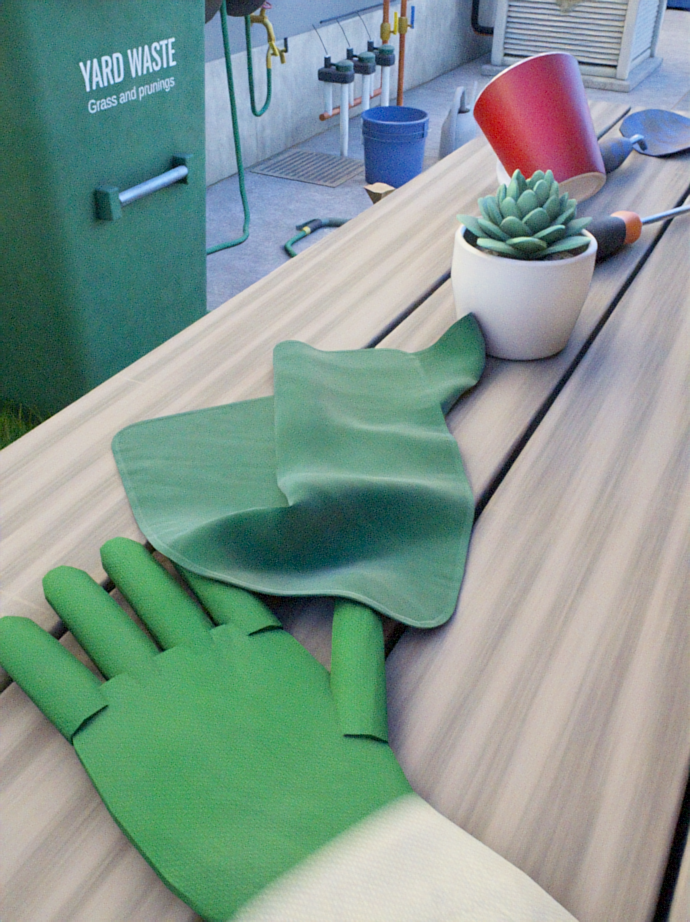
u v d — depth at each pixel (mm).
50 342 1809
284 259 2896
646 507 412
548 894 260
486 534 395
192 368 516
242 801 267
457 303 528
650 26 5223
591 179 692
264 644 323
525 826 278
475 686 324
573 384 505
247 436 455
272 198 3384
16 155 1554
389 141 3359
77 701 296
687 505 414
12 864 266
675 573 375
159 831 260
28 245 1672
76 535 391
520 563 379
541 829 277
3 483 422
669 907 266
